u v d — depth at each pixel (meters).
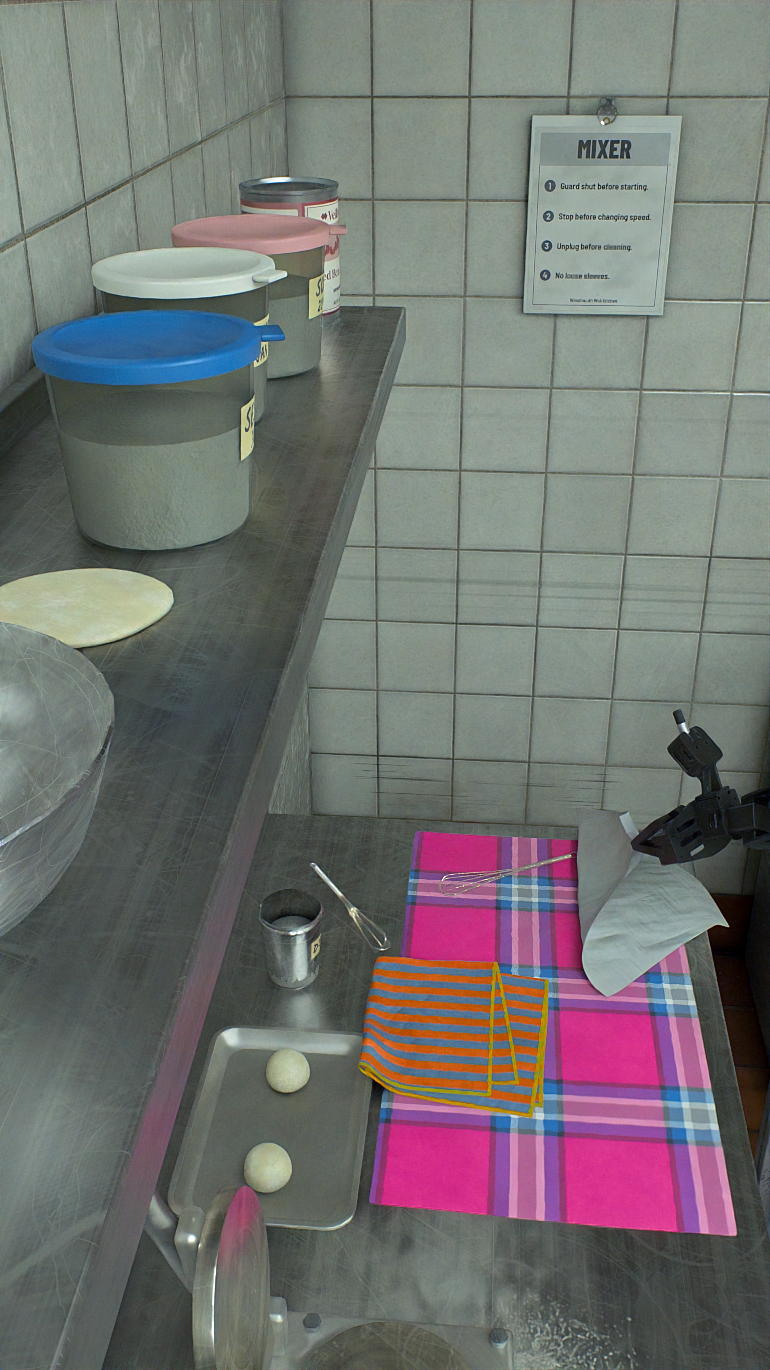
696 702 2.453
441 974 1.476
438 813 2.633
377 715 2.534
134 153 1.202
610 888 1.544
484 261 2.096
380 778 2.605
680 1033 1.396
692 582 2.335
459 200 2.054
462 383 2.197
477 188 2.043
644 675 2.436
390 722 2.539
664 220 2.024
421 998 1.441
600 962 1.495
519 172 2.026
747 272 2.066
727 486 2.241
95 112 1.084
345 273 2.126
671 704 2.460
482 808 2.617
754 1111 2.350
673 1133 1.276
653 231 2.033
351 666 2.485
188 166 1.408
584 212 2.029
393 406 2.228
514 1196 1.212
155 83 1.264
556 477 2.262
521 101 1.976
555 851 1.688
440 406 2.220
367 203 2.069
